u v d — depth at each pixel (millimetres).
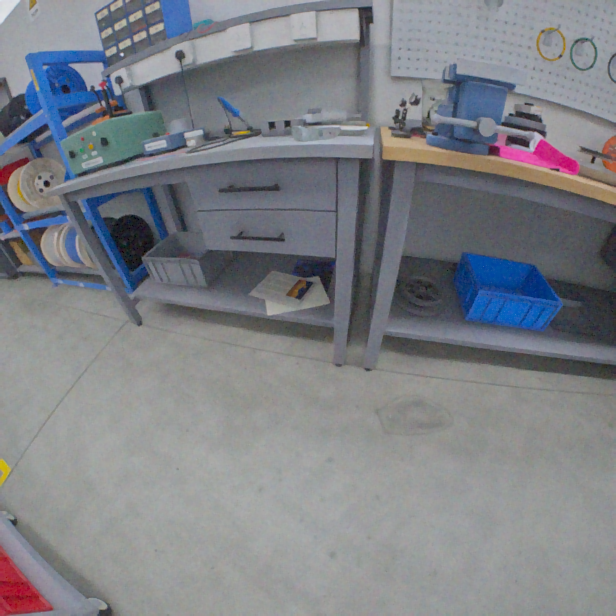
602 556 378
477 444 763
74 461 757
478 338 889
